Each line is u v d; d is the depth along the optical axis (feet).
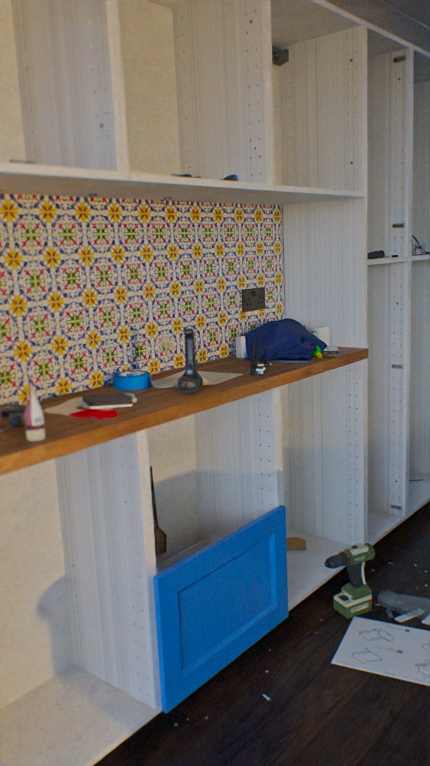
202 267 7.687
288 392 9.195
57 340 6.205
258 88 6.384
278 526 7.066
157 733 6.062
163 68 6.857
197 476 7.838
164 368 7.347
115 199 6.594
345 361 7.926
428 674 6.713
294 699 6.434
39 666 6.305
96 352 6.580
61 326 6.226
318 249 8.569
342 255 8.366
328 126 8.115
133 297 6.896
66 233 6.176
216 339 7.998
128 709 5.920
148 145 6.791
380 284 9.449
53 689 6.244
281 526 7.111
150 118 6.779
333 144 8.114
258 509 7.323
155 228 7.052
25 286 5.887
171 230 7.241
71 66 5.149
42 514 6.176
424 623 7.589
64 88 5.243
